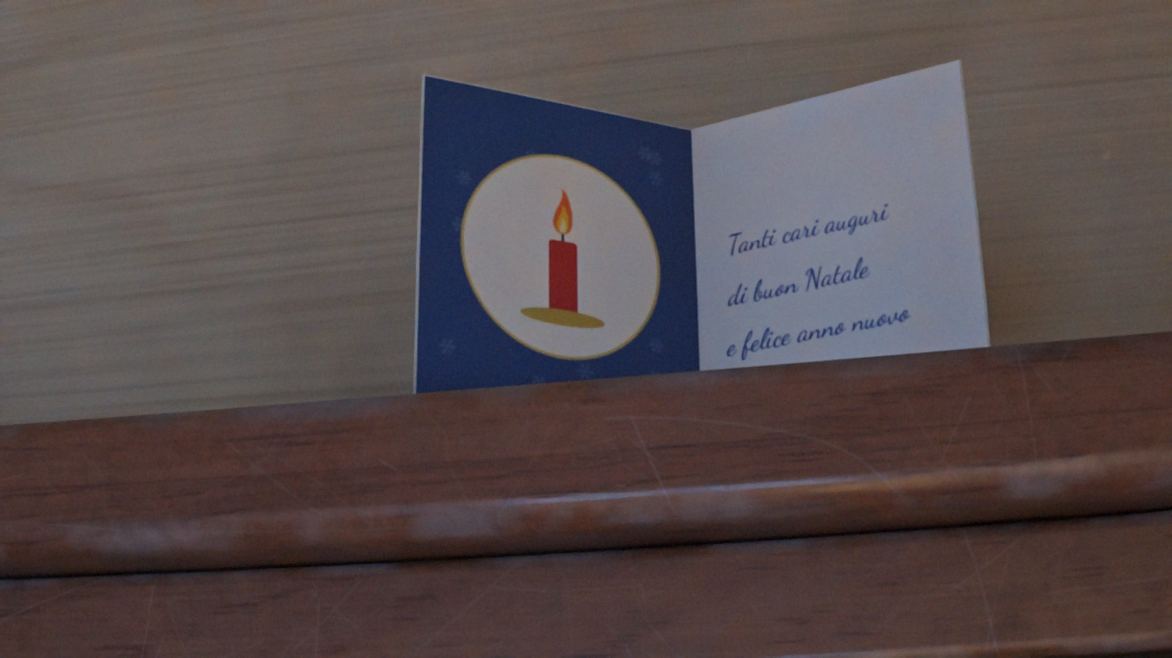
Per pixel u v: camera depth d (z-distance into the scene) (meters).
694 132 0.580
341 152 0.822
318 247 0.808
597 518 0.368
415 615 0.386
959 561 0.362
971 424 0.354
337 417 0.388
